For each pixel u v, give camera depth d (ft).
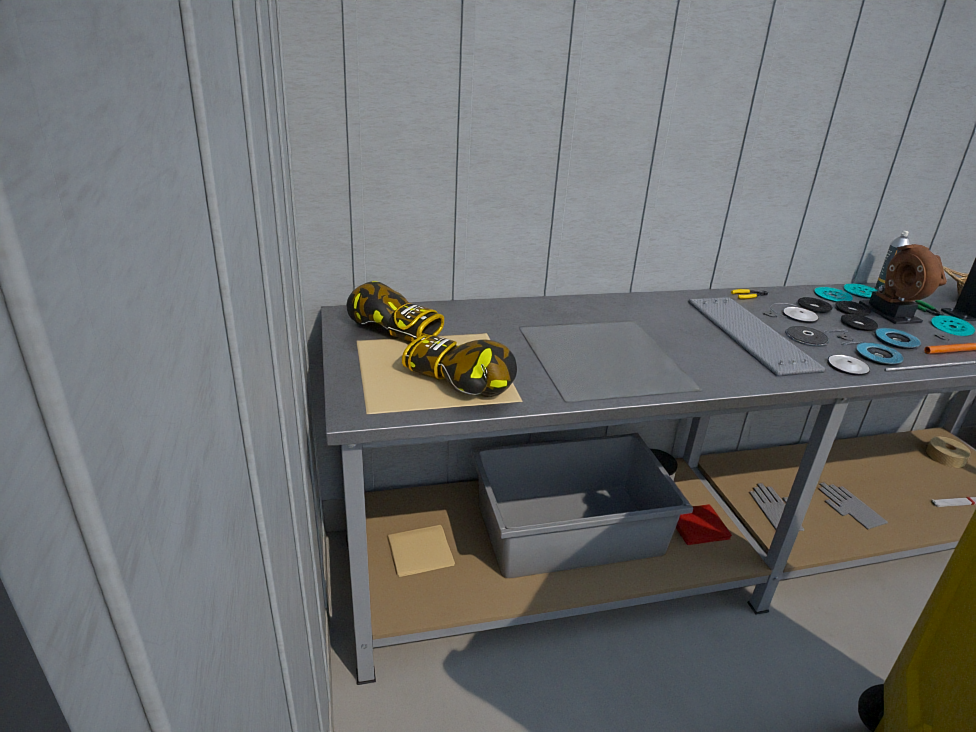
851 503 7.708
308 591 3.994
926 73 6.648
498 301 6.682
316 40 5.273
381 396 4.985
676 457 8.517
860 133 6.842
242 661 1.464
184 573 1.008
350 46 5.333
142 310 0.883
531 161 6.182
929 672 4.763
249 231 2.205
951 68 6.711
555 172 6.289
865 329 6.586
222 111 1.739
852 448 8.752
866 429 9.175
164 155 1.060
